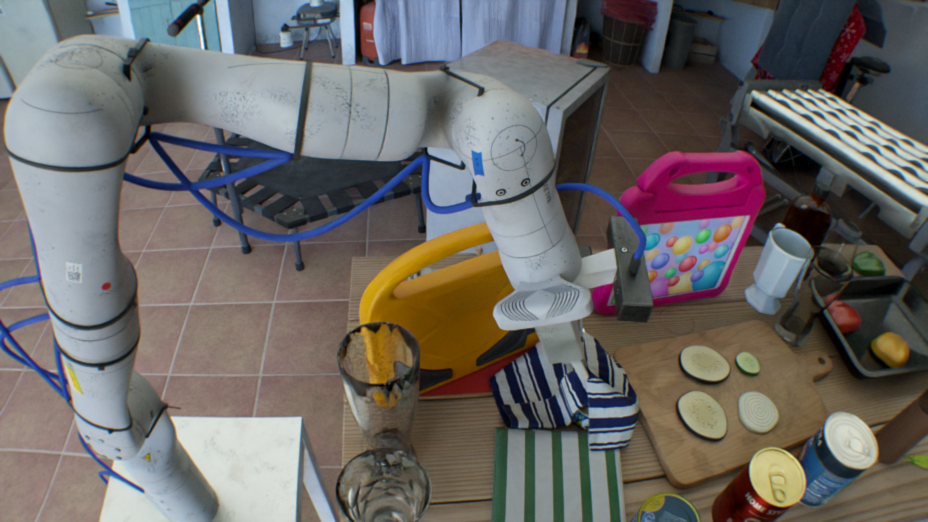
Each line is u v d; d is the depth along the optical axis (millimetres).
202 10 1523
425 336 651
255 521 752
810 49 2365
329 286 2112
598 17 4543
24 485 1325
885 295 913
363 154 376
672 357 772
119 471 779
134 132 307
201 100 342
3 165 2845
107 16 3898
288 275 2148
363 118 353
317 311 2008
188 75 332
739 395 718
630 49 4090
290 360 1826
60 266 329
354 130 355
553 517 586
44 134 251
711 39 4720
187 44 3602
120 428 498
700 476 620
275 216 2010
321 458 1551
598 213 2571
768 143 3087
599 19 4558
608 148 3084
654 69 4191
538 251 474
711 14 4450
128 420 502
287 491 799
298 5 4206
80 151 269
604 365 710
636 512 586
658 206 718
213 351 1829
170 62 325
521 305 483
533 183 421
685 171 685
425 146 443
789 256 779
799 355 800
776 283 823
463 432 689
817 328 849
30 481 1337
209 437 858
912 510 576
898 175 1548
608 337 823
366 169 2292
